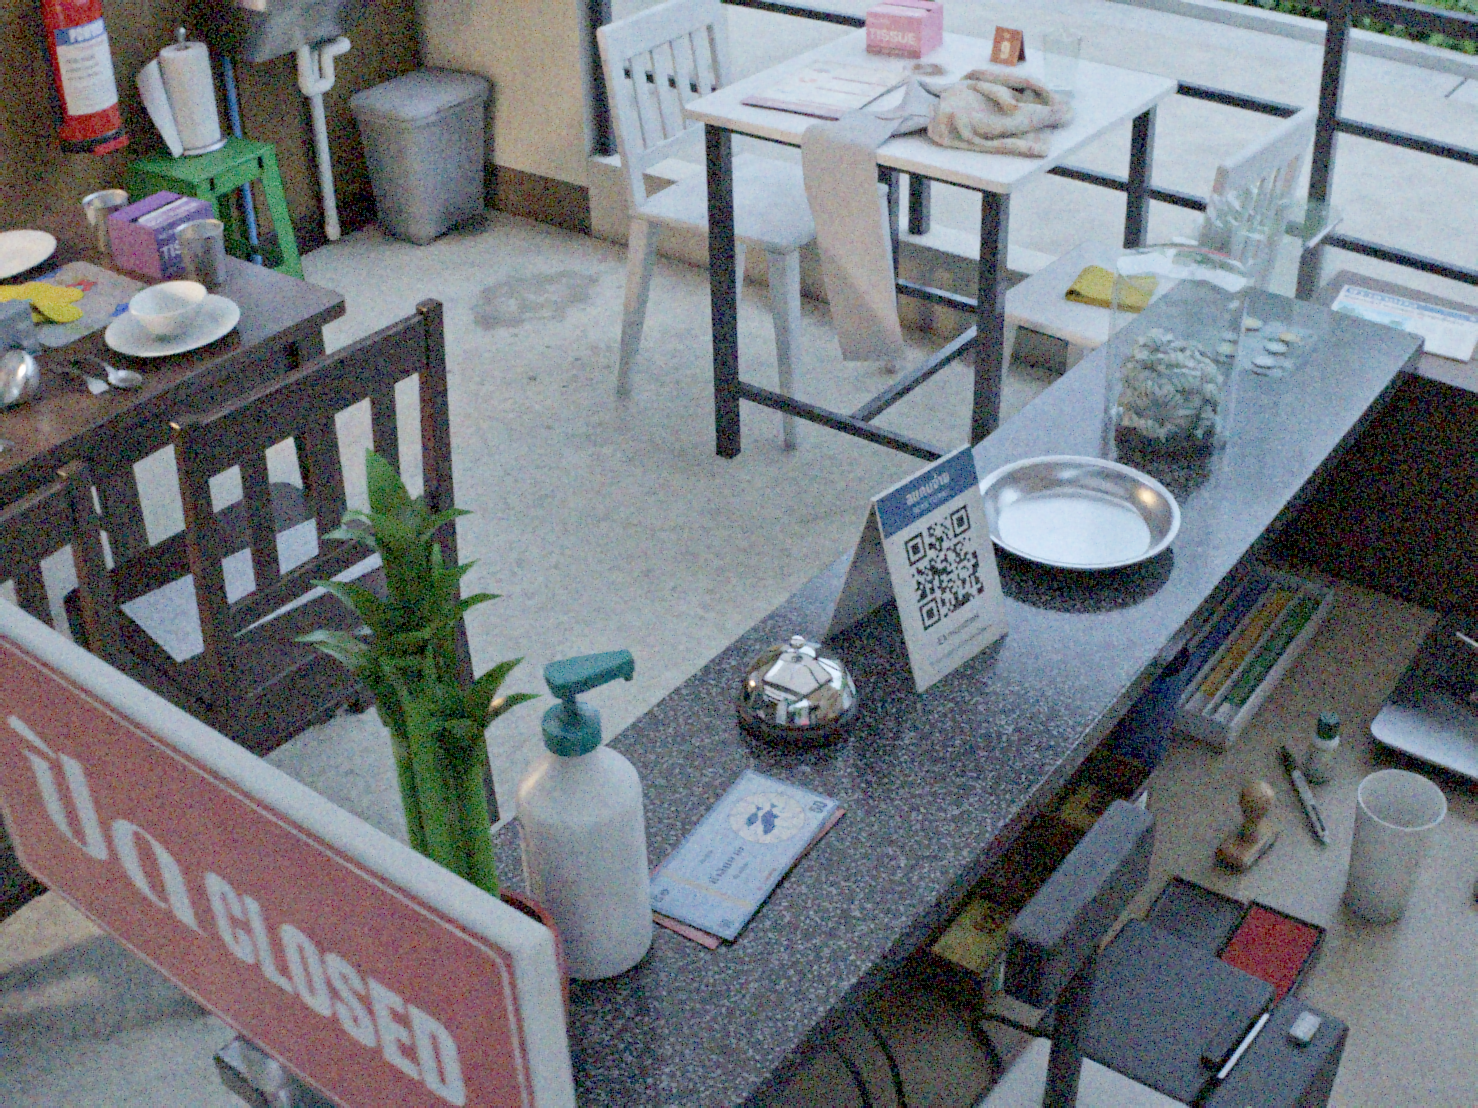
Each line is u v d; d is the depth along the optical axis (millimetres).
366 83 4616
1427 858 1502
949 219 4684
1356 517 1830
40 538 1905
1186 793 1592
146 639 2382
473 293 4373
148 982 2444
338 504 2261
